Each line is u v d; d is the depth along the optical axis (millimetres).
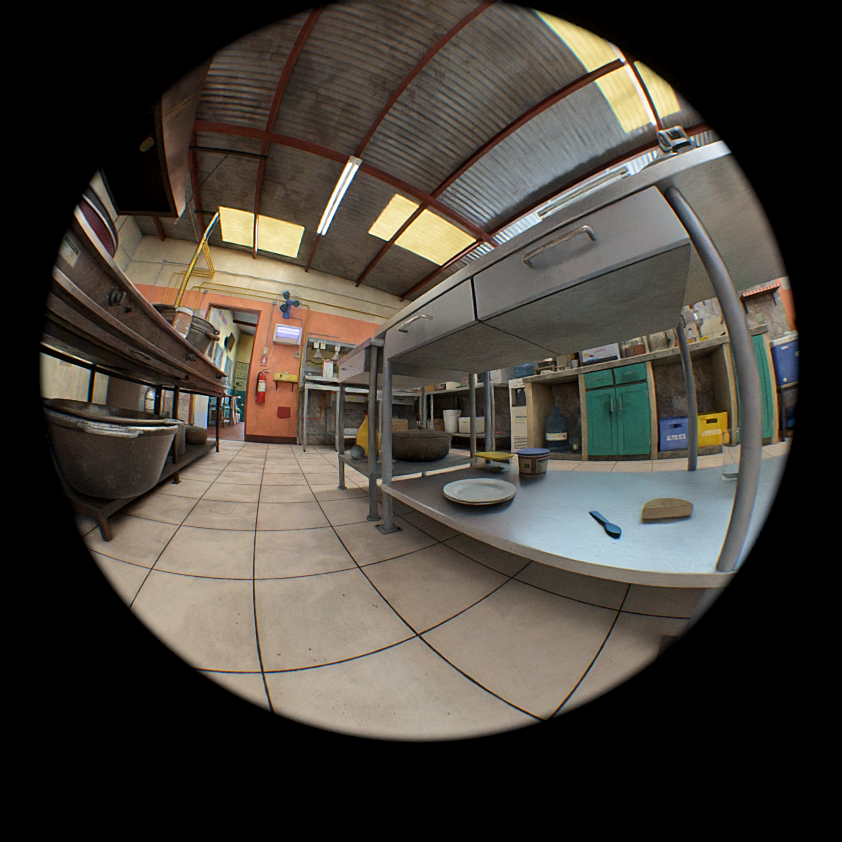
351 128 1388
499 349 760
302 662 146
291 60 498
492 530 444
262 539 573
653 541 207
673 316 383
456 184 2103
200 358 1167
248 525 639
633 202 219
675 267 219
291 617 264
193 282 2416
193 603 164
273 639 180
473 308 543
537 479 809
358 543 687
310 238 2943
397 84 956
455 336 640
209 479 984
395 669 171
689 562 103
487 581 456
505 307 462
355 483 1490
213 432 2940
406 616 332
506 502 614
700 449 828
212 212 1905
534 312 470
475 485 778
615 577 186
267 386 3010
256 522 683
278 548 548
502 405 3256
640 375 1364
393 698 100
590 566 232
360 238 3050
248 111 875
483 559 576
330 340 3697
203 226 2124
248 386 2837
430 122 1362
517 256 440
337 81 855
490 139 1464
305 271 3602
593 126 979
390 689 120
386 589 437
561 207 1905
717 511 152
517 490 713
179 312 1108
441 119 1320
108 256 181
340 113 1196
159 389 1424
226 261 2778
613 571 195
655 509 281
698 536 137
